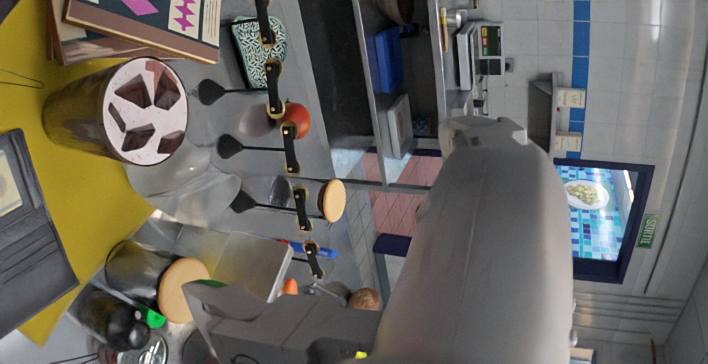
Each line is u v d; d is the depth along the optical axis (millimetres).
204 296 123
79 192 354
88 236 365
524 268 71
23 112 290
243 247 434
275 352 94
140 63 262
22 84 285
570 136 2116
